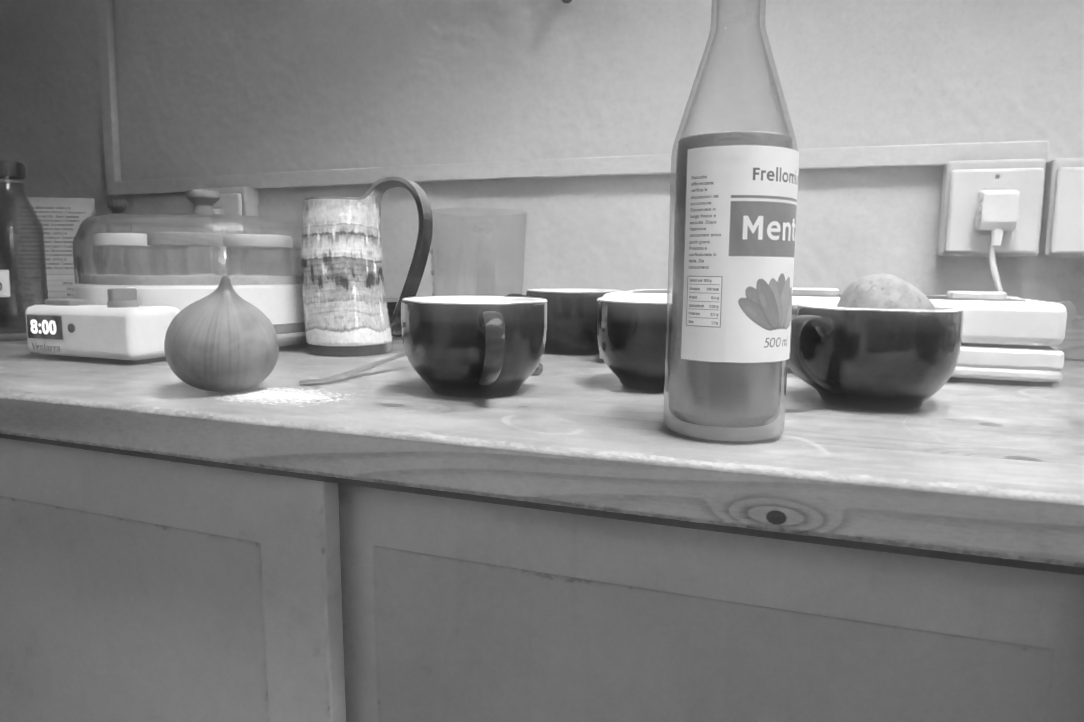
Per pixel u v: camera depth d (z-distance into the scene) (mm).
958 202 738
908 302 443
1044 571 339
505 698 447
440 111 967
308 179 1031
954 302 574
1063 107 730
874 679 370
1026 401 496
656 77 866
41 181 1237
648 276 898
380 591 469
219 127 1094
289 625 470
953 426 413
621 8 871
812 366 469
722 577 392
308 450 408
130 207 1173
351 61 1004
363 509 467
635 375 519
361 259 712
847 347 444
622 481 347
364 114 1006
